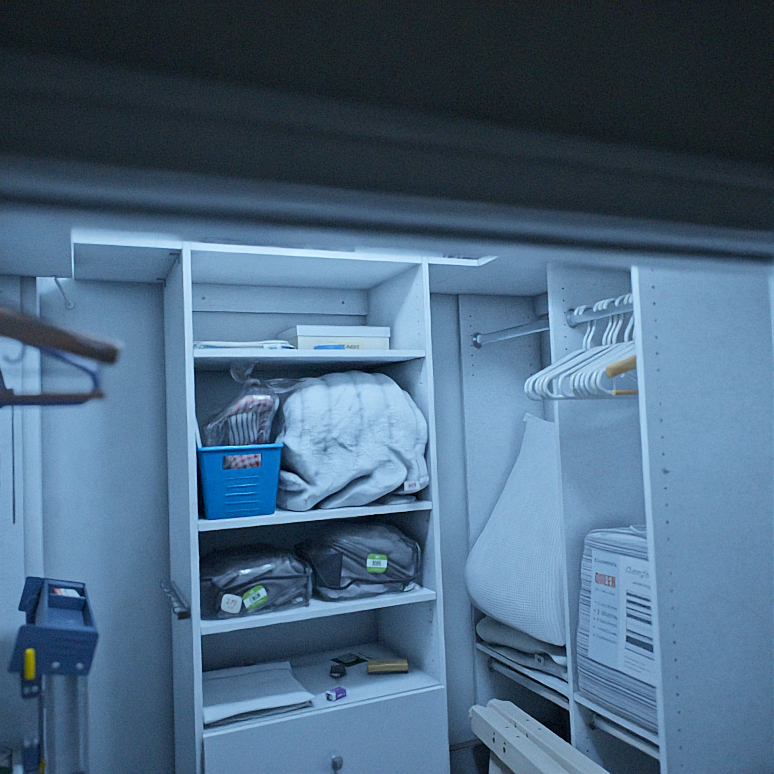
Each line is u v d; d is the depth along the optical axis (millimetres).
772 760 1414
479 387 2300
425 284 1817
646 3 681
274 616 1613
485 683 2242
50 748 1148
